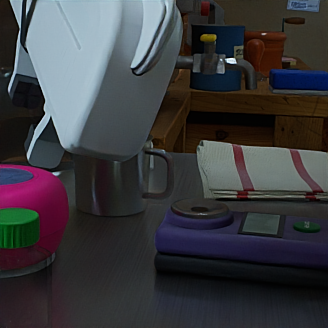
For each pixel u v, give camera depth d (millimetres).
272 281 414
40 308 375
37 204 407
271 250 410
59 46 331
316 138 1290
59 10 340
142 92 298
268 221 440
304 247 406
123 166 524
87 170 529
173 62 298
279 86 1287
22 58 419
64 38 326
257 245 411
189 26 1964
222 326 361
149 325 359
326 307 388
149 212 549
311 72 1299
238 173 652
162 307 381
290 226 435
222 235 417
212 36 948
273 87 1290
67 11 336
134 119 303
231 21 3391
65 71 318
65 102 311
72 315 368
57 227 421
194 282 416
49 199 415
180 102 1142
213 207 445
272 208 571
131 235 495
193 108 1298
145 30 284
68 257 449
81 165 532
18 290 396
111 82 290
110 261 445
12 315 365
